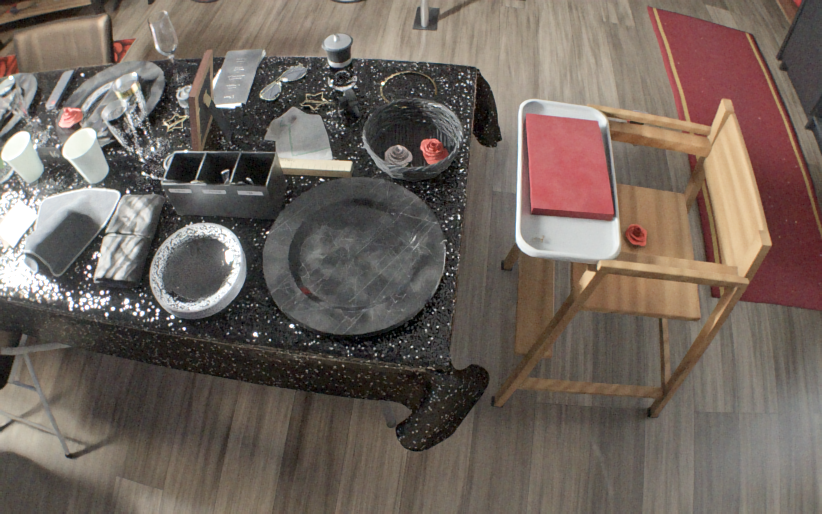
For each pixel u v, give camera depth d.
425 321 1.004
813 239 1.937
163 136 1.246
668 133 1.189
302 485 1.567
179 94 1.284
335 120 1.246
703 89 2.360
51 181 1.198
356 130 1.229
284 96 1.291
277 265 1.033
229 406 1.686
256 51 1.378
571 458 1.588
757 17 2.755
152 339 1.070
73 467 1.567
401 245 1.062
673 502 1.496
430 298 1.003
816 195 2.051
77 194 1.169
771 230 1.964
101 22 1.468
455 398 1.027
